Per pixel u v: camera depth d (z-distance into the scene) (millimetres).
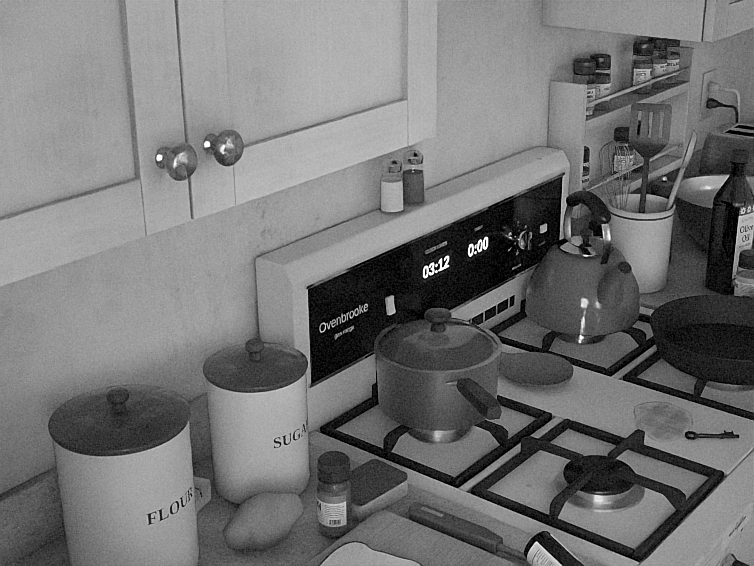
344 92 1224
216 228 1578
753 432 1700
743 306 1964
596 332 1941
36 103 930
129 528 1300
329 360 1708
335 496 1428
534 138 2184
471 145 2022
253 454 1487
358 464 1619
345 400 1767
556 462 1643
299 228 1713
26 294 1357
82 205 979
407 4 1262
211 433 1520
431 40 1309
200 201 1085
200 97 1055
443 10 1868
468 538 1430
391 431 1651
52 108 943
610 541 1440
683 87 2470
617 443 1681
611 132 2425
